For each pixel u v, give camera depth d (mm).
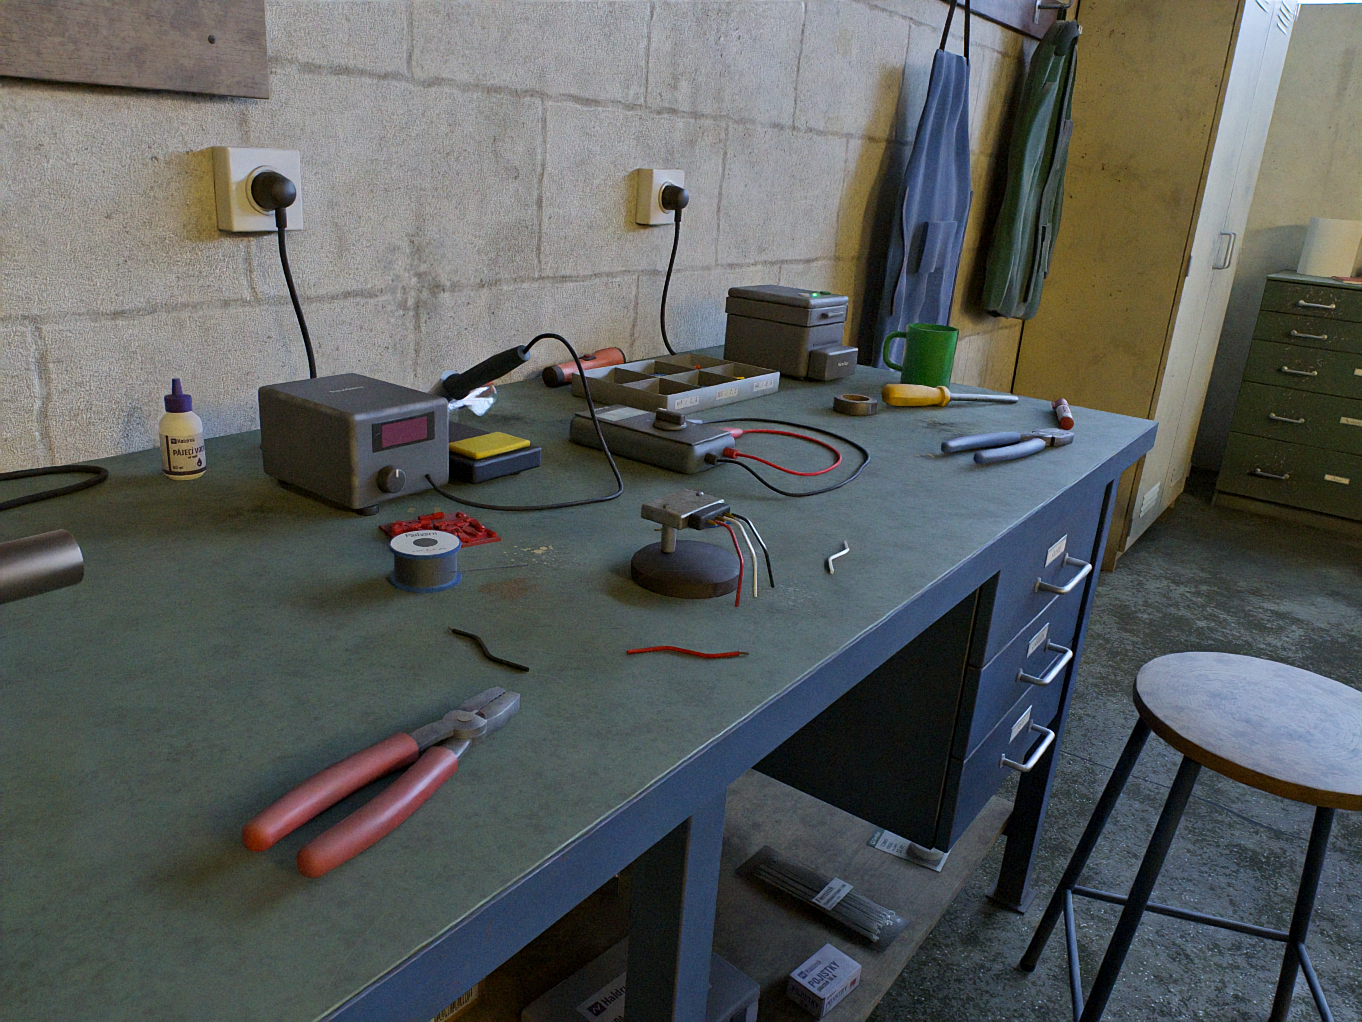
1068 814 1999
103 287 972
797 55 1843
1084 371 3189
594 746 574
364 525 875
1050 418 1458
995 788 1380
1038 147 2632
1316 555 3576
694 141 1661
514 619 721
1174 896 1784
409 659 655
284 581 755
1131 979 1588
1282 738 1148
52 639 647
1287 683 1280
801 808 1679
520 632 702
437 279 1301
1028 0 2609
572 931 1378
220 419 1106
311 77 1092
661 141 1593
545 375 1428
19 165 889
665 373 1506
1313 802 1058
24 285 916
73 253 943
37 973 393
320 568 782
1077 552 1430
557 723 594
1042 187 2732
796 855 1563
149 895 438
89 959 402
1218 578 3294
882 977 1335
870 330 2376
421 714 593
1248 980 1601
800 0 1807
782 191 1916
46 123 898
